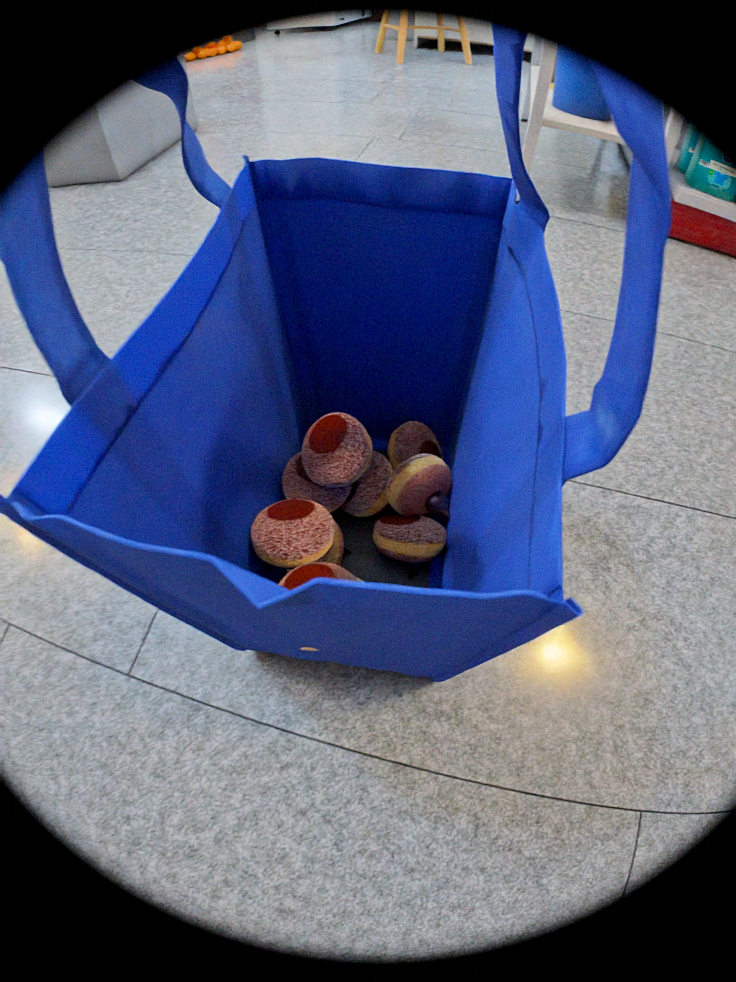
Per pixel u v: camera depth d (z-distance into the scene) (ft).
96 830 1.242
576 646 1.606
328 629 0.765
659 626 1.638
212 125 4.582
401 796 1.351
